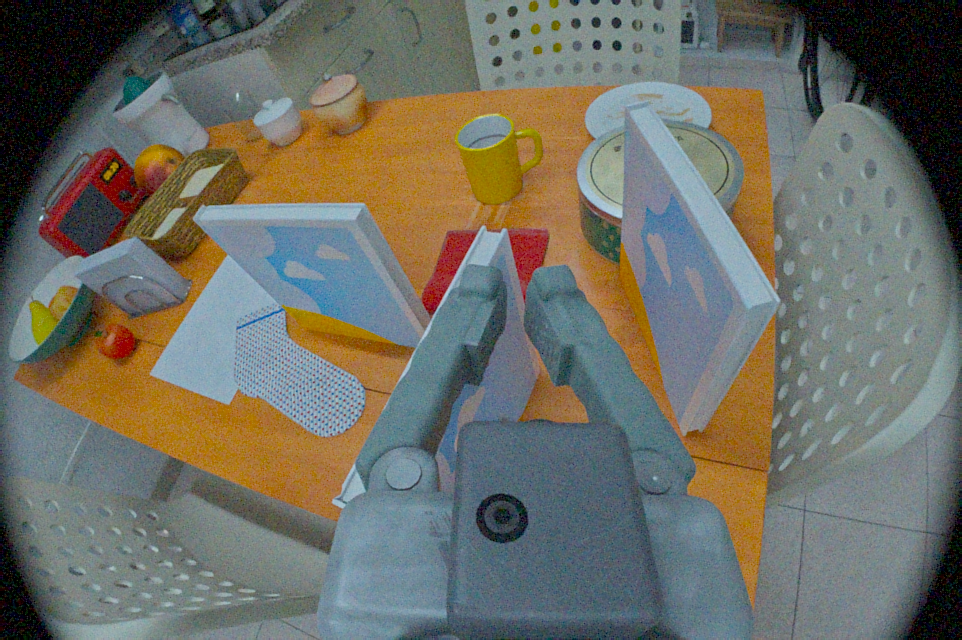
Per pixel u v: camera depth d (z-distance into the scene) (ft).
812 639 2.802
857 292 1.531
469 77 6.017
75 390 2.303
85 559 1.805
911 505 2.969
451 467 1.081
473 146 1.999
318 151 2.714
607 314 1.643
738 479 1.274
